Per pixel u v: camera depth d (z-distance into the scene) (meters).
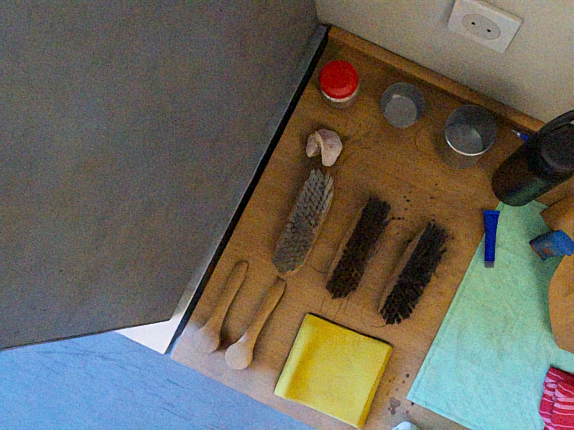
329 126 0.898
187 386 1.744
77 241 0.506
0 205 0.387
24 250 0.437
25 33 0.338
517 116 0.877
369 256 0.867
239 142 0.802
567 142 0.673
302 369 0.862
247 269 0.885
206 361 0.876
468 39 0.743
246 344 0.848
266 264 0.885
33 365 1.750
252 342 0.850
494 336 0.875
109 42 0.418
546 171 0.697
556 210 0.849
